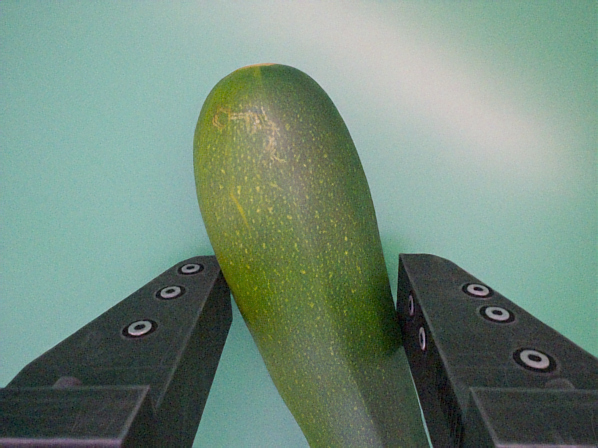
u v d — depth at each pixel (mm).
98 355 102
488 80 165
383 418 135
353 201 122
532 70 165
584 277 173
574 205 170
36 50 160
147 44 161
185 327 111
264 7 160
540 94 165
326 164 117
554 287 173
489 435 70
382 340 132
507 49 164
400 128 166
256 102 114
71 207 166
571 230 171
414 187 168
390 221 169
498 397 77
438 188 168
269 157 113
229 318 154
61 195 165
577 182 169
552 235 171
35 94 162
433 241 170
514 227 170
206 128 119
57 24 159
